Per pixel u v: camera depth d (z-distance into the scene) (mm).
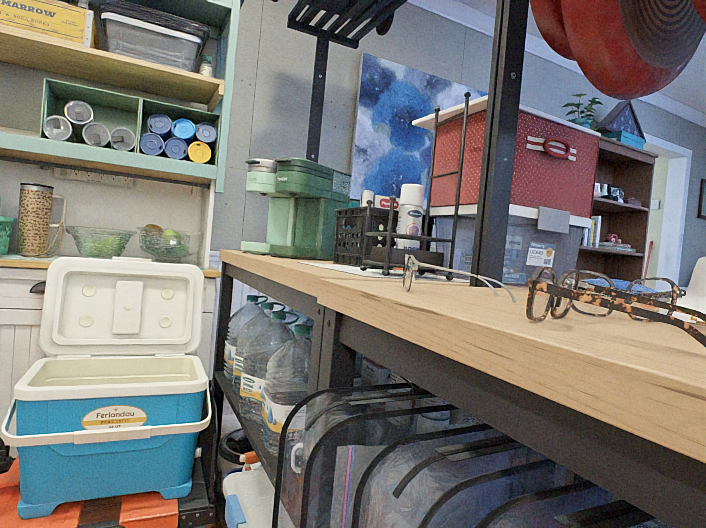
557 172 988
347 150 2283
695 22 654
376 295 496
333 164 2253
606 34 595
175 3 1729
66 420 1045
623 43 601
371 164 2312
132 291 1392
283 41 2091
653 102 3463
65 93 1543
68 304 1323
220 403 1570
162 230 1731
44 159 1549
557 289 339
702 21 661
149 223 1807
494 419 348
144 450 1134
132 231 1780
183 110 1634
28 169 1607
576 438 283
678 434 215
